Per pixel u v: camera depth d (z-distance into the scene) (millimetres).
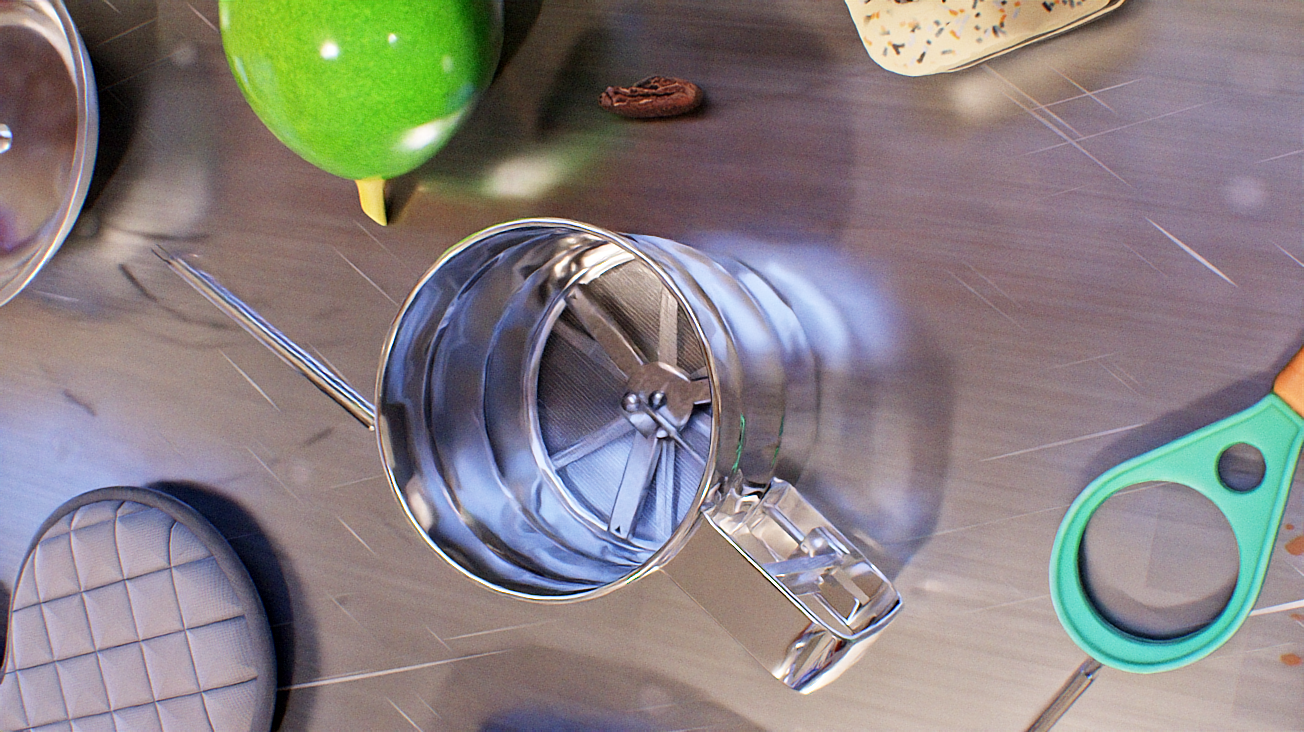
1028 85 456
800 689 400
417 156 490
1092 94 448
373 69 448
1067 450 453
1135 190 444
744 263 492
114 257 594
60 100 587
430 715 540
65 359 606
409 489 440
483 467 482
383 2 441
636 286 507
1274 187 428
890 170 473
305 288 558
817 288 483
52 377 609
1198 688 438
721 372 407
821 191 482
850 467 479
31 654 581
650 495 506
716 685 498
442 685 538
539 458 515
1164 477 432
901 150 471
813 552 465
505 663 528
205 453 577
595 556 479
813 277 483
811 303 483
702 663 500
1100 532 449
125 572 560
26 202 595
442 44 454
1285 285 427
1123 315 446
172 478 584
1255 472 431
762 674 492
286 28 443
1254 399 431
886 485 475
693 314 399
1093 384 450
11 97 598
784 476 468
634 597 509
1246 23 430
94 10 598
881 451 475
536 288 492
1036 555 457
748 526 470
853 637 399
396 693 546
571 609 518
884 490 475
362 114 459
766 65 488
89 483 602
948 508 467
